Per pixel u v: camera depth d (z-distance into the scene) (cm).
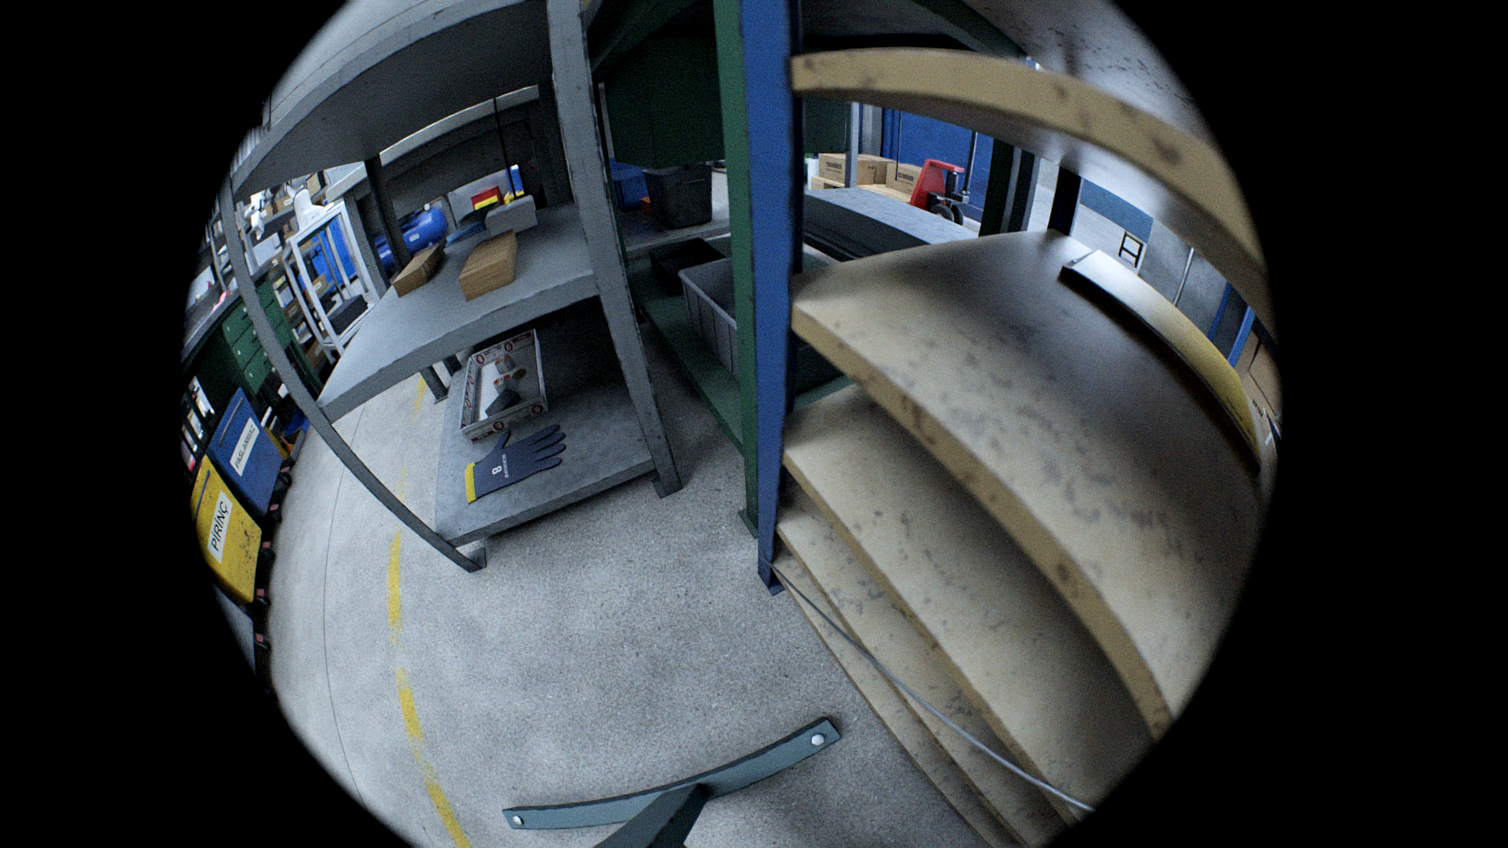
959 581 19.1
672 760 33.7
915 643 26.2
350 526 58.7
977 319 18.1
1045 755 7.4
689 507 67.3
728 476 72.0
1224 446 7.0
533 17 18.8
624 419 68.3
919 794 24.0
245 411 40.3
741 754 34.5
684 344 70.9
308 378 92.5
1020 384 14.0
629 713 39.5
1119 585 6.2
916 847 15.0
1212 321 50.3
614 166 178.0
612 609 52.8
